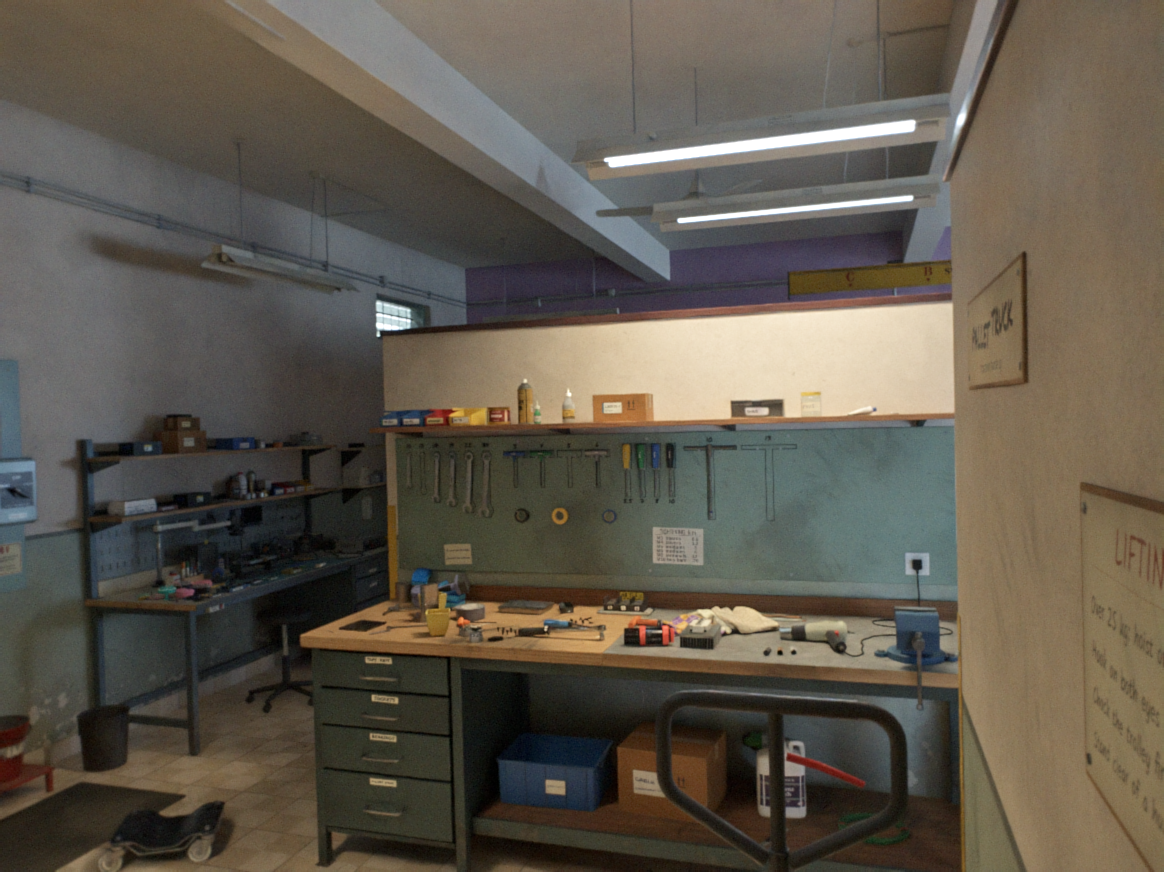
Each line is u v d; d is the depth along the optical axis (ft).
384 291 25.337
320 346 22.274
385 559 20.581
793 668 9.031
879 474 10.962
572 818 10.508
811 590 11.316
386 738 10.666
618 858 10.986
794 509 11.293
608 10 11.606
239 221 19.448
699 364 11.692
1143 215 1.685
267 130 15.905
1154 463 1.652
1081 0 2.106
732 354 11.554
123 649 16.169
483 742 11.094
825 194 12.737
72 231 15.303
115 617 16.011
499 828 10.462
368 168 18.413
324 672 10.917
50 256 14.876
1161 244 1.589
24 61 12.696
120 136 16.013
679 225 13.900
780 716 4.669
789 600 11.309
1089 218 2.076
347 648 10.669
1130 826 1.803
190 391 17.920
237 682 19.042
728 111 15.566
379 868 10.899
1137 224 1.722
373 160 17.869
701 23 12.063
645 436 11.878
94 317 15.707
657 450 11.747
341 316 23.205
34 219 14.601
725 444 11.546
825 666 8.936
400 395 13.090
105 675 15.775
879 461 10.958
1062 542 2.431
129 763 14.588
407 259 26.671
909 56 13.373
